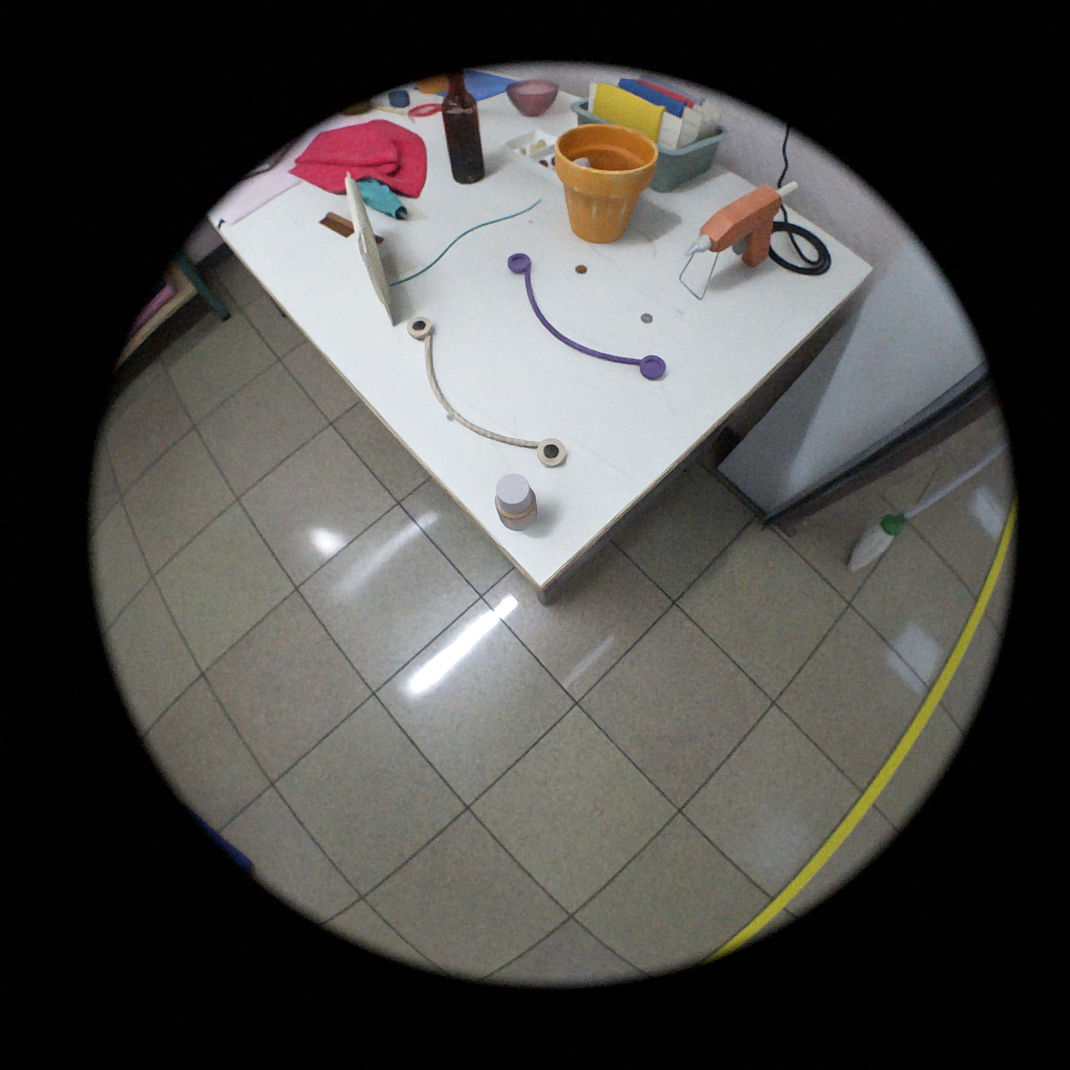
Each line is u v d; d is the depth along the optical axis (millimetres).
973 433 655
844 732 1170
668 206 628
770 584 1309
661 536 1353
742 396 516
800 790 1121
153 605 1254
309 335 540
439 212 616
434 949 973
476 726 1175
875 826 1074
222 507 1364
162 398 1507
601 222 550
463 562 1319
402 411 502
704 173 664
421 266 578
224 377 1531
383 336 538
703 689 1212
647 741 1168
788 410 1010
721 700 1202
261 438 1447
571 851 1075
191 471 1406
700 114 540
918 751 1142
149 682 1174
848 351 776
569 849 1077
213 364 1553
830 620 1275
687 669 1229
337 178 651
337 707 1181
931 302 574
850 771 1133
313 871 1032
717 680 1220
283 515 1358
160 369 1554
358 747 1149
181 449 1434
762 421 1108
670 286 570
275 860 1032
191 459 1421
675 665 1233
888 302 643
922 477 1436
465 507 467
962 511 1397
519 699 1199
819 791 1118
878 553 1218
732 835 1086
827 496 1099
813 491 1128
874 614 1280
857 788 1117
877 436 852
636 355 531
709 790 1125
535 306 544
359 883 1029
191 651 1214
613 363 527
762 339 545
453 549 1331
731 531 1361
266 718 1163
